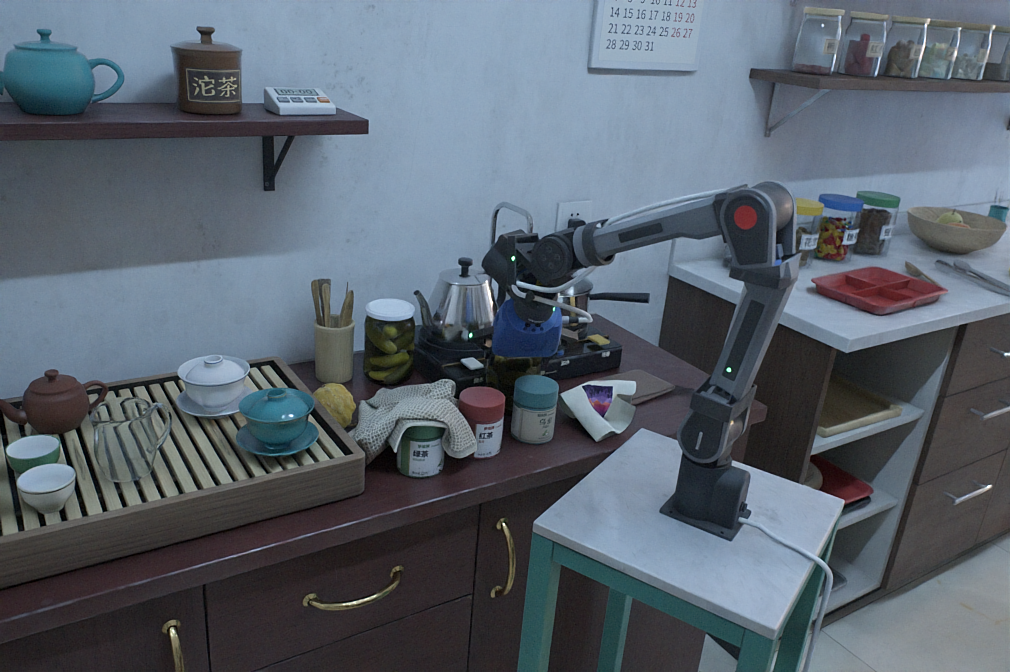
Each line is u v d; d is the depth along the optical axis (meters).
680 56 1.739
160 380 1.288
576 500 1.114
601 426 1.339
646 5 1.645
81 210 1.238
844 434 1.813
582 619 1.468
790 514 1.124
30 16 1.120
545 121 1.631
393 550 1.169
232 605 1.054
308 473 1.081
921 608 2.206
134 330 1.343
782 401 1.747
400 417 1.156
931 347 1.925
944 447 2.017
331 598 1.138
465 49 1.483
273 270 1.436
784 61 1.933
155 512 0.984
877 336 1.629
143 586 0.954
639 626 1.574
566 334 1.289
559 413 1.418
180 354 1.399
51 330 1.275
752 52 1.867
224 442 1.141
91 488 1.017
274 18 1.290
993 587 2.314
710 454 1.033
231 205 1.357
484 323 1.482
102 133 1.062
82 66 1.069
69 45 1.070
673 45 1.718
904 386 1.995
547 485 1.294
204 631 1.045
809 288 1.855
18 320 1.245
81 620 0.949
